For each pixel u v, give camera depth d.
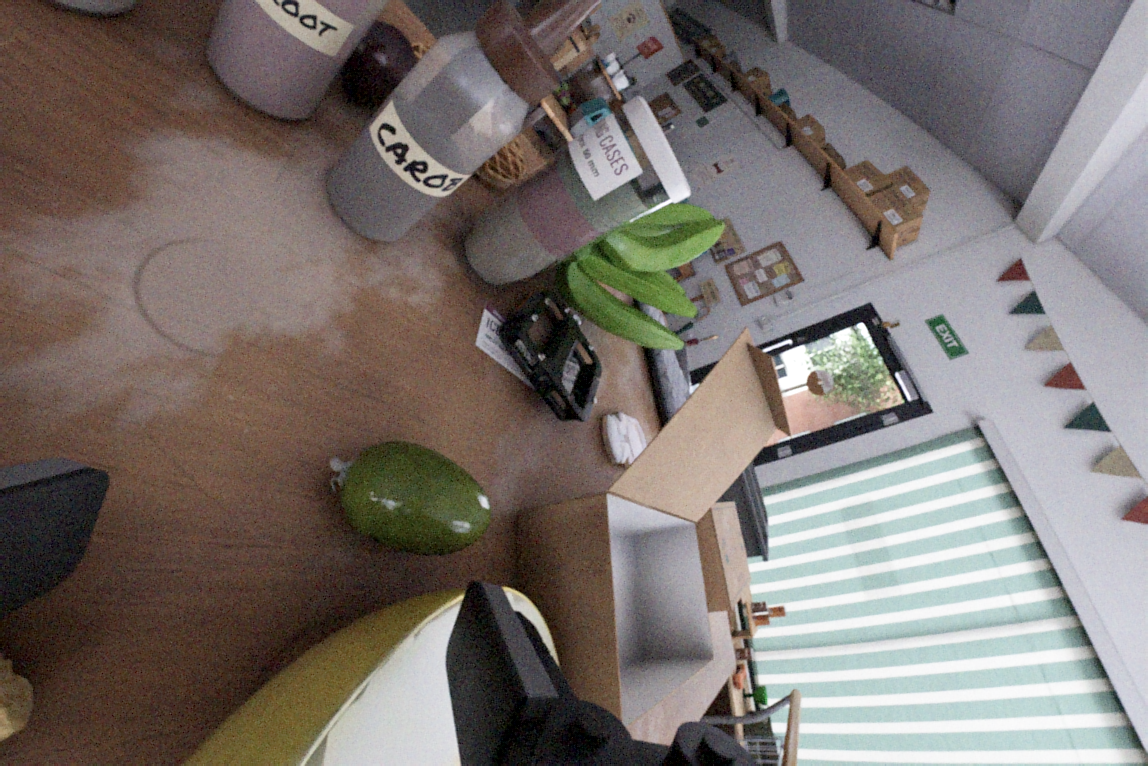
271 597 0.102
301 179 0.162
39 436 0.066
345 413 0.152
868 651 1.695
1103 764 0.973
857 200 2.586
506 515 0.219
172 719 0.069
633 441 0.407
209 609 0.086
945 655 1.478
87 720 0.057
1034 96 1.598
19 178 0.071
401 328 0.197
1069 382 1.524
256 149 0.143
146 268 0.097
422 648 0.070
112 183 0.092
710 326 3.268
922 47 2.236
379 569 0.140
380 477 0.122
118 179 0.093
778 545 2.245
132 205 0.096
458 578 0.172
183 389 0.099
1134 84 1.010
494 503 0.214
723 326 3.188
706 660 0.249
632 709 0.159
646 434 0.478
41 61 0.078
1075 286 1.649
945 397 1.951
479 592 0.067
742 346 0.196
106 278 0.086
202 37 0.128
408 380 0.190
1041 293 1.760
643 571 0.324
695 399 0.196
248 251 0.131
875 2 2.465
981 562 1.540
